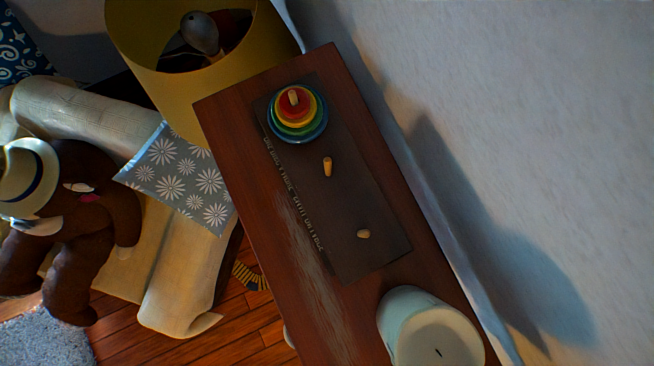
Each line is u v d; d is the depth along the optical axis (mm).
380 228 340
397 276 346
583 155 153
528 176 198
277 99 334
